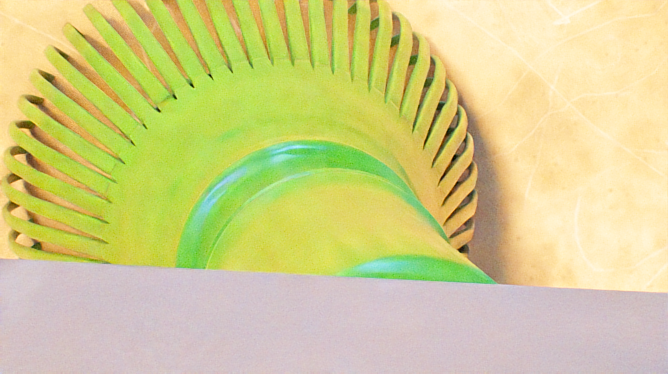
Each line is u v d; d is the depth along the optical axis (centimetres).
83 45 20.2
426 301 8.7
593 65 23.6
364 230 13.1
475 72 23.4
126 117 18.7
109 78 19.4
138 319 8.2
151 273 8.9
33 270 8.8
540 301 8.8
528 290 8.9
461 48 23.3
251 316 8.3
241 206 15.2
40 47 22.4
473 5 23.2
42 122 20.1
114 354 7.8
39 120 20.2
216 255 15.0
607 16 23.6
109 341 7.9
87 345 7.8
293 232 13.8
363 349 8.0
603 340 8.3
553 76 23.6
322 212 14.0
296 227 13.9
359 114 17.9
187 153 17.5
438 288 8.9
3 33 22.3
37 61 22.4
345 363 7.8
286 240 13.7
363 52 19.4
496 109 23.5
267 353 7.9
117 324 8.1
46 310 8.2
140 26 19.8
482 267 23.8
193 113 17.9
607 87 23.7
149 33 19.6
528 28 23.4
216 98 18.0
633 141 23.9
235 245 14.8
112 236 18.3
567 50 23.5
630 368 7.9
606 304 8.8
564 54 23.5
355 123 17.7
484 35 23.3
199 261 16.3
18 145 22.3
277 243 13.8
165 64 18.9
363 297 8.7
